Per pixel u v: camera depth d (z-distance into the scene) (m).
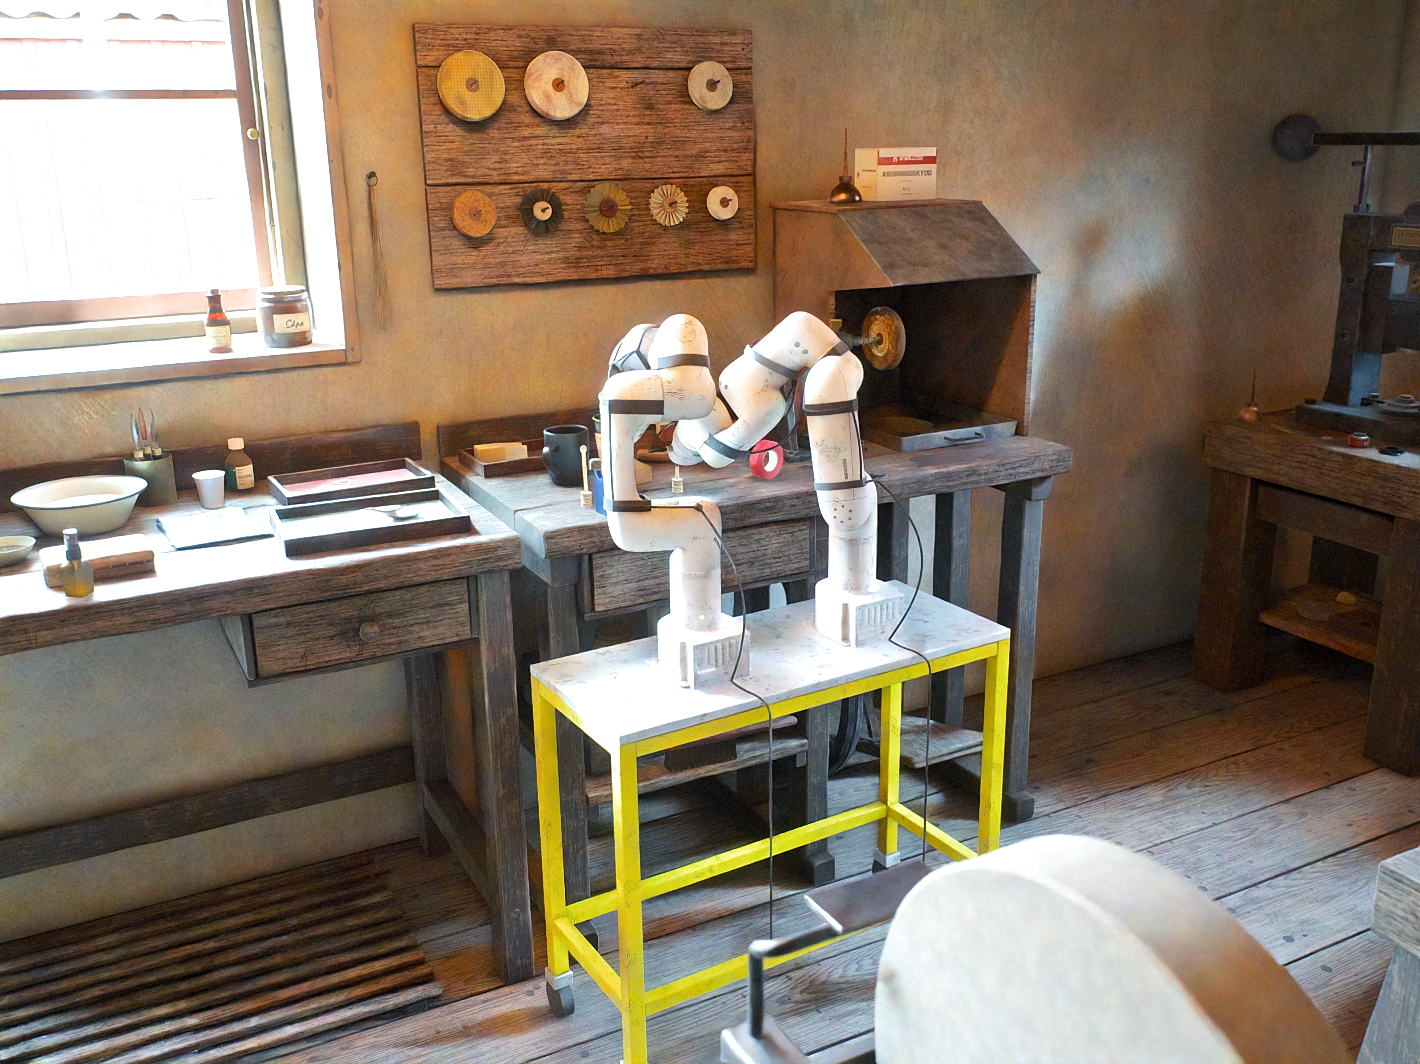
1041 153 3.246
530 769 3.007
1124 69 3.301
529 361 2.761
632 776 1.909
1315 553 3.759
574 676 2.088
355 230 2.531
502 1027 2.290
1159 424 3.669
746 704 1.988
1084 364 3.484
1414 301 3.171
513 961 2.387
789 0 2.832
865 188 2.892
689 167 2.796
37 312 2.650
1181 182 3.483
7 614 1.845
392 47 2.479
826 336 2.116
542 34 2.582
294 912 2.597
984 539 3.473
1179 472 3.754
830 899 1.103
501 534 2.171
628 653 2.176
